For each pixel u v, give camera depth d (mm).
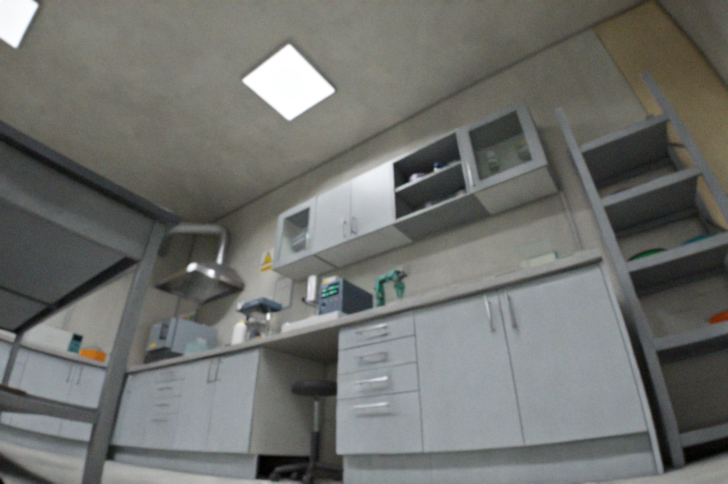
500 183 2395
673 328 1763
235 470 2267
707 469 883
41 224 1009
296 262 3286
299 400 2666
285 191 4484
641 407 1221
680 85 2246
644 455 1192
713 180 1557
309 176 4320
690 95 2181
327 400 2827
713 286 1724
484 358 1642
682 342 1392
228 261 4553
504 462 1460
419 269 2861
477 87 3350
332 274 3394
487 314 1722
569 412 1354
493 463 1482
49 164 1001
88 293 1413
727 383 1512
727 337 1519
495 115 2648
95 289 1377
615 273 2051
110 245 1097
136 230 1183
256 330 3125
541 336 1541
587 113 2586
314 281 2833
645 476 1134
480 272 2557
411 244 3012
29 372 2802
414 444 1648
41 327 3122
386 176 3042
